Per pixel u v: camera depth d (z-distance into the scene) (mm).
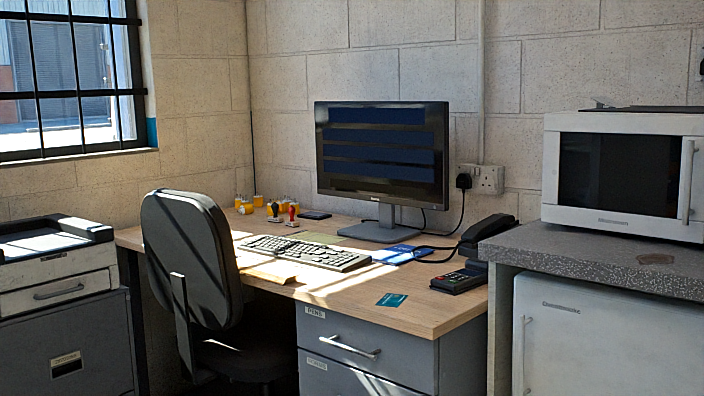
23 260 1658
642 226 1288
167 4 2362
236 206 2568
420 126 1896
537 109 1839
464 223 2066
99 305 1824
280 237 1989
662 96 1610
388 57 2170
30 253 1687
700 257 1180
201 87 2509
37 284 1840
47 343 1723
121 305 1875
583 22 1713
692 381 1126
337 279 1629
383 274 1660
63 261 1734
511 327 1451
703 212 1207
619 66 1668
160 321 2477
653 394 1176
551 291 1282
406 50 2116
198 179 2542
